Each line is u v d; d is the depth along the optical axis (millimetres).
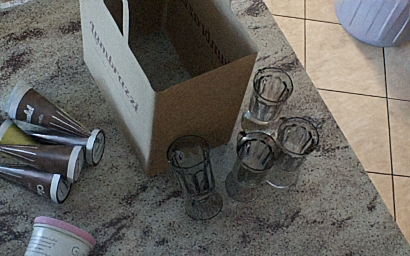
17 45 1188
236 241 1061
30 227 1031
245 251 1055
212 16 1010
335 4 2489
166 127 964
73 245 941
